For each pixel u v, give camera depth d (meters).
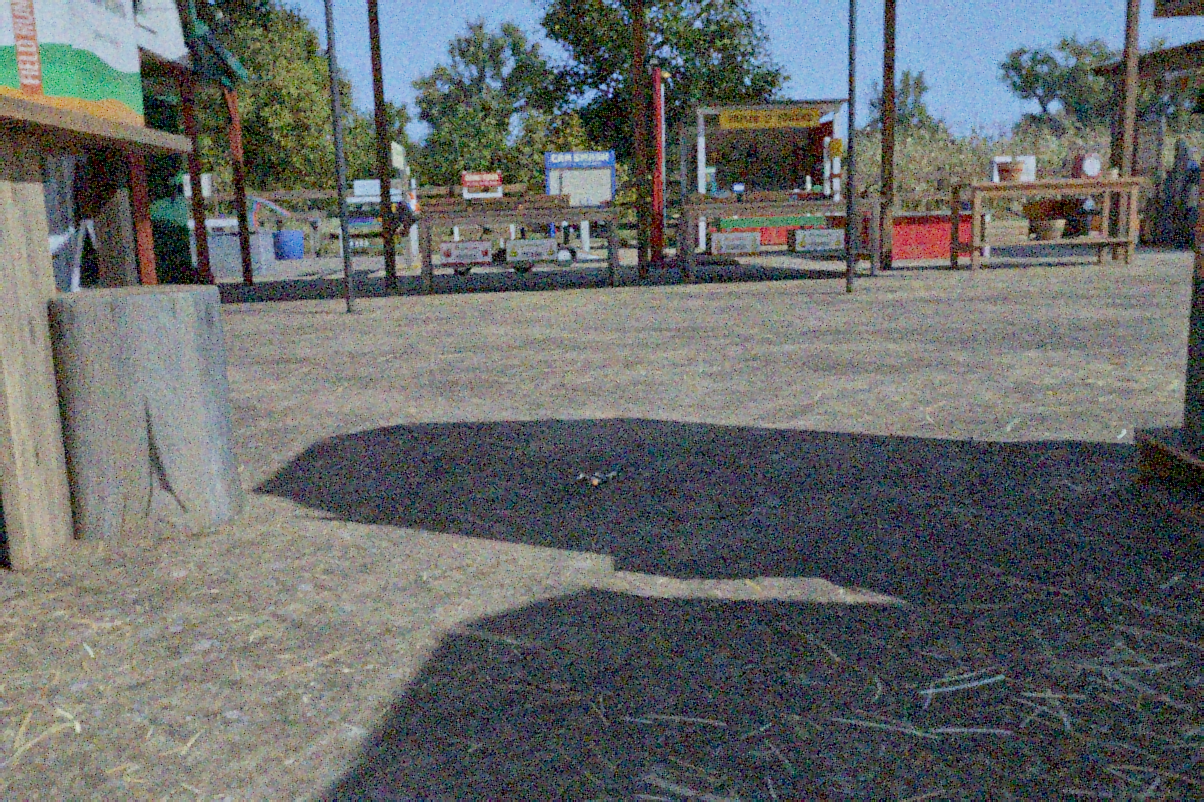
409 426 3.296
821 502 2.307
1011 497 2.298
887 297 7.234
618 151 25.753
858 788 1.175
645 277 10.009
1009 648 1.527
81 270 8.270
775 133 18.825
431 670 1.516
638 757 1.256
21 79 2.091
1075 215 15.267
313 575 1.939
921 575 1.837
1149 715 1.318
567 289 8.969
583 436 3.066
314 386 4.154
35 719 1.404
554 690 1.440
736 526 2.154
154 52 8.347
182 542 2.167
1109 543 1.974
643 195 9.870
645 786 1.193
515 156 21.937
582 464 2.726
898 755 1.242
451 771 1.238
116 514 2.192
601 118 25.853
